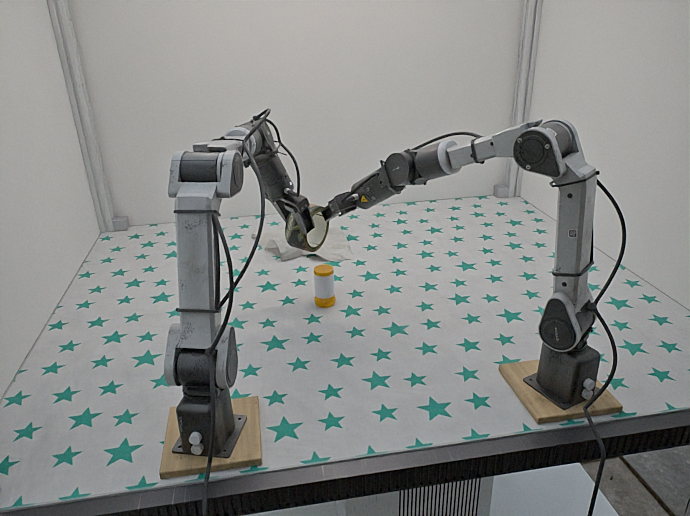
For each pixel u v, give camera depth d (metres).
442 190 1.842
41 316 1.174
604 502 1.500
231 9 1.513
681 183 1.149
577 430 0.855
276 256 1.477
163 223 1.731
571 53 1.486
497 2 1.619
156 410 0.925
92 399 0.956
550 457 0.840
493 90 1.728
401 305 1.218
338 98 1.660
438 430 0.861
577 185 0.772
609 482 1.838
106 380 1.004
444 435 0.851
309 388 0.965
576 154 0.802
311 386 0.970
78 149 1.539
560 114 1.567
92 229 1.596
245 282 1.343
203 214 0.750
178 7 1.490
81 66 1.508
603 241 1.429
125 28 1.490
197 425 0.785
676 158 1.156
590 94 1.422
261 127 1.006
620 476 1.859
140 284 1.351
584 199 0.776
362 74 1.642
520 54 1.680
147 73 1.545
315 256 1.469
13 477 0.801
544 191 1.695
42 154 1.270
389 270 1.378
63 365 1.051
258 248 1.529
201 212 0.746
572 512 1.474
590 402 0.851
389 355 1.047
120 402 0.947
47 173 1.289
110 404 0.943
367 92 1.667
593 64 1.398
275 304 1.240
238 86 1.599
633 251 1.318
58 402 0.952
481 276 1.333
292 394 0.952
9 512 0.749
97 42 1.493
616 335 1.084
